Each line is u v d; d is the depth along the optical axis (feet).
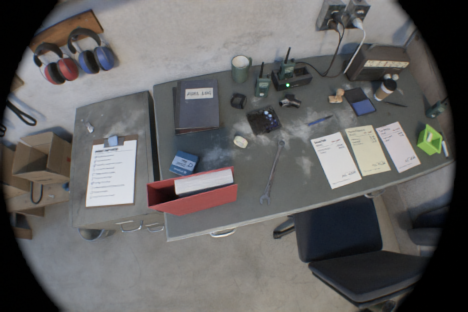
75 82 2.716
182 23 2.336
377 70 2.756
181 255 4.470
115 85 2.995
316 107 2.886
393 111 2.844
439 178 3.126
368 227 3.148
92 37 1.972
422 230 3.274
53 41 1.978
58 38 1.972
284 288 4.167
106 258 4.451
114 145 2.850
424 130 2.598
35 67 2.239
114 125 3.002
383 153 2.606
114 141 2.848
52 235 4.632
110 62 2.308
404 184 4.076
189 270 4.353
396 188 4.247
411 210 3.946
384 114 2.827
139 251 4.510
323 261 2.874
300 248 3.127
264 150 2.668
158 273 4.336
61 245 4.546
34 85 2.494
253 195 2.462
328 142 2.683
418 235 3.425
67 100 2.986
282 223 4.664
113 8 1.944
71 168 2.770
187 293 4.180
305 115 2.842
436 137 2.532
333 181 2.491
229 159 2.636
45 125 3.362
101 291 4.180
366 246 3.055
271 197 2.448
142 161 2.780
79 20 1.882
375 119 2.799
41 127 3.376
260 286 4.200
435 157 2.559
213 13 2.300
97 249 4.524
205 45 2.718
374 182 2.471
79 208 2.560
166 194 2.032
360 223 3.177
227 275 4.301
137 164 2.766
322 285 4.150
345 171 2.534
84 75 2.654
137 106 3.111
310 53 3.249
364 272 2.136
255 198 2.448
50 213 4.838
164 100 2.996
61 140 3.374
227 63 3.118
